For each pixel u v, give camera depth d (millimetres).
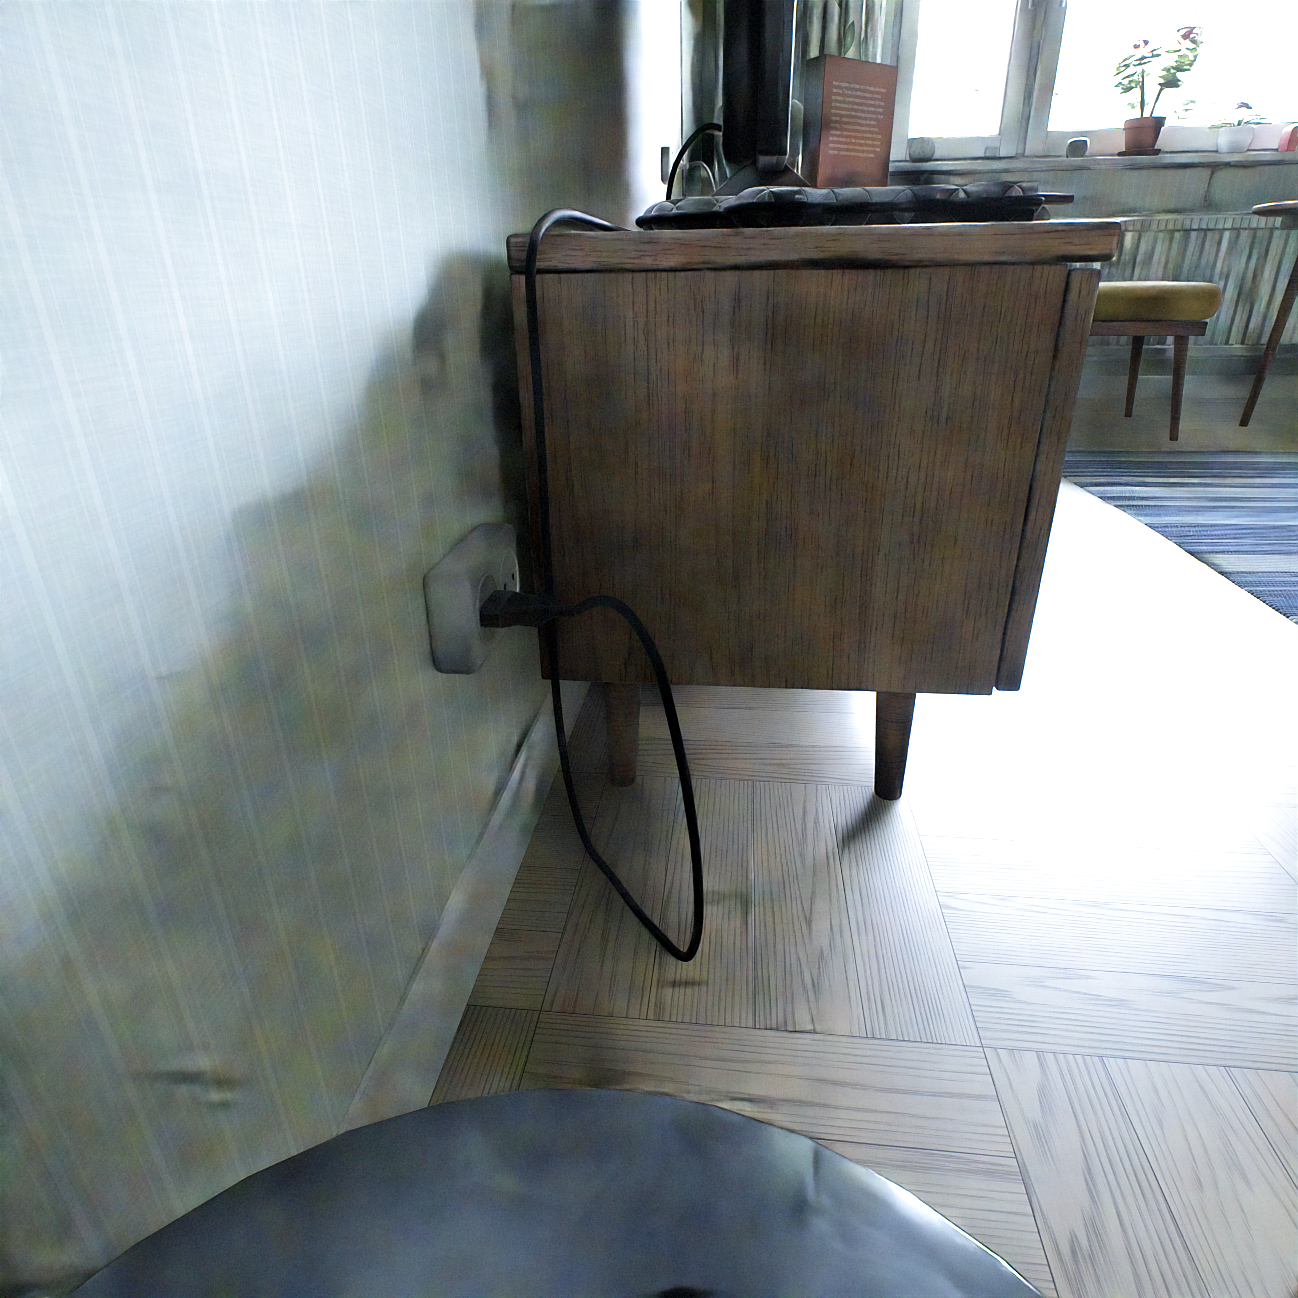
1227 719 839
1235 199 2649
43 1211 209
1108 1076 470
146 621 239
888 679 602
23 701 199
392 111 391
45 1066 208
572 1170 171
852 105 868
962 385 513
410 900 444
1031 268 483
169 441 246
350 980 376
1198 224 2618
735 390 530
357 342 363
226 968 283
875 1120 448
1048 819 691
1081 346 499
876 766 720
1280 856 643
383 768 404
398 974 431
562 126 740
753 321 512
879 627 586
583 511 575
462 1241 157
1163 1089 462
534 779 685
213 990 276
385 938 413
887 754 707
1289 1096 457
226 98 268
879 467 540
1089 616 1093
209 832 271
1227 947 558
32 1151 205
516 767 642
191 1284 153
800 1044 493
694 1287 148
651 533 576
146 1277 155
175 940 256
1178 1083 466
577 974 545
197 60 253
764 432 539
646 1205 163
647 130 1336
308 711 331
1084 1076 471
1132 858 644
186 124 249
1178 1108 452
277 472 304
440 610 448
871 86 873
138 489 234
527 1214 162
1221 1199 407
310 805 335
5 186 190
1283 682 911
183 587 255
